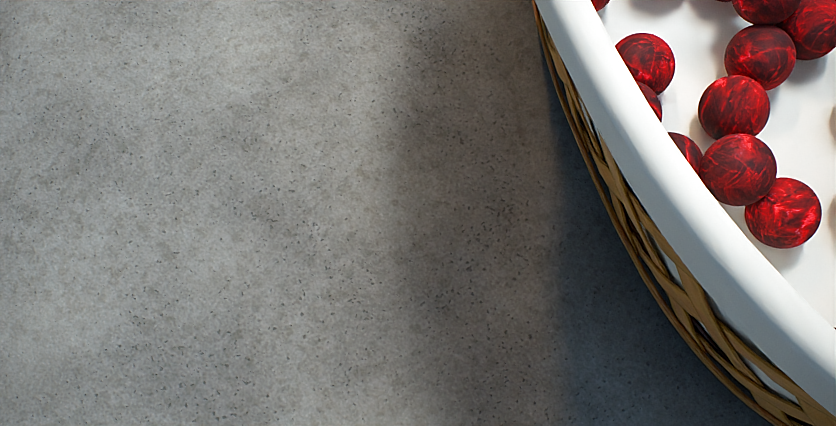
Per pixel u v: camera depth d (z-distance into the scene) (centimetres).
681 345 44.9
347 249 46.9
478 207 47.6
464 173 48.2
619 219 44.0
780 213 41.4
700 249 22.7
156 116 49.7
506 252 46.7
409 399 44.3
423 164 48.5
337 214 47.6
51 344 45.6
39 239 47.5
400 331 45.4
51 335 45.7
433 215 47.5
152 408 44.4
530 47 50.7
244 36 51.3
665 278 37.6
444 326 45.5
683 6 48.9
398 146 48.9
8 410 44.5
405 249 46.9
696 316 36.7
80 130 49.5
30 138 49.4
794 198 41.4
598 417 43.8
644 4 49.1
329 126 49.3
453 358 44.9
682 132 46.4
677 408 43.9
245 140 49.2
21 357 45.4
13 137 49.5
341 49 50.9
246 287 46.4
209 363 45.1
